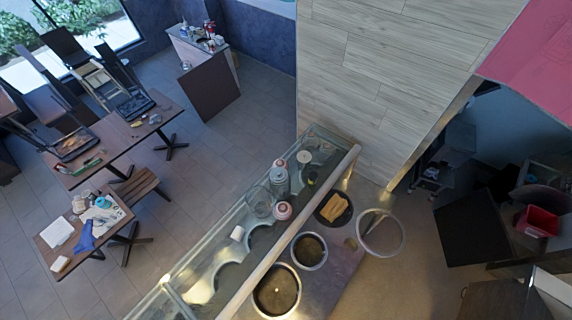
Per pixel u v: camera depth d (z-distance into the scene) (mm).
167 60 4925
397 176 1867
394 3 1054
